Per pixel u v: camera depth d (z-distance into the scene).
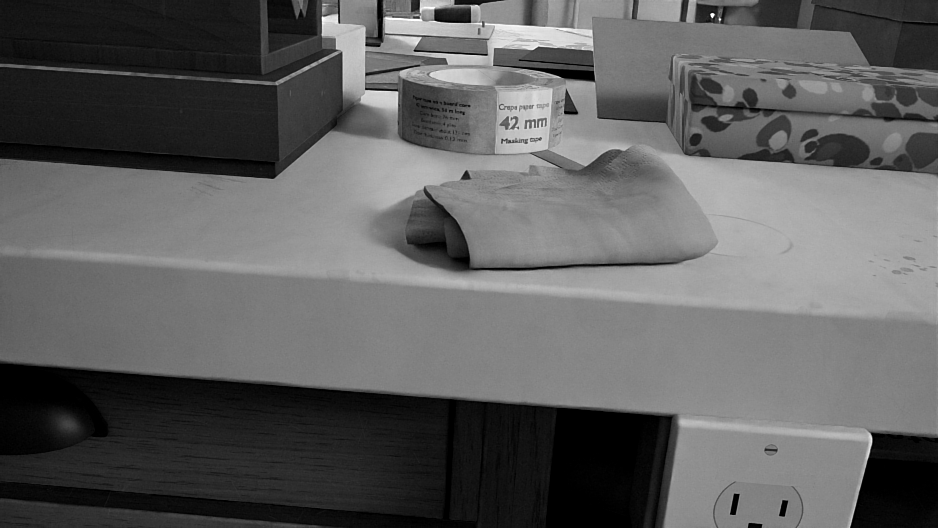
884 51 0.863
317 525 0.472
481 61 1.007
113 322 0.366
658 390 0.360
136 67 0.477
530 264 0.358
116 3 0.468
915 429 0.358
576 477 0.508
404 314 0.355
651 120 0.700
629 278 0.362
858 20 0.932
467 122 0.554
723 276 0.370
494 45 1.175
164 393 0.444
